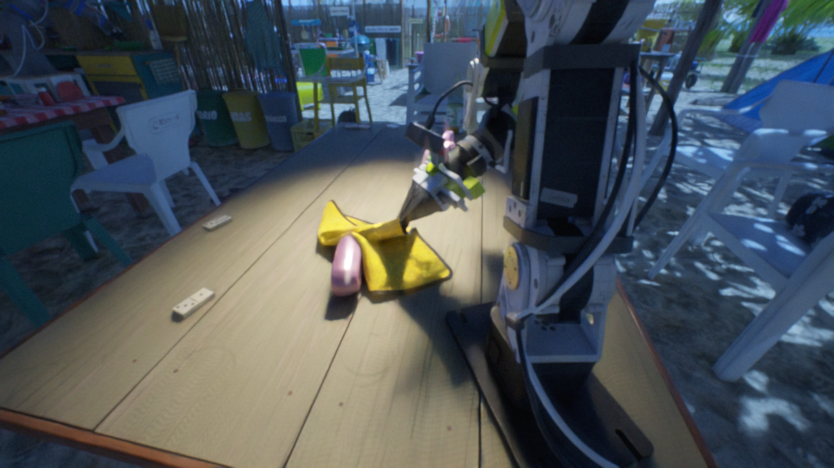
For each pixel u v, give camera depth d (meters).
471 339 0.393
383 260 0.498
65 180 1.215
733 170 1.227
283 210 0.693
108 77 3.121
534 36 0.259
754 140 1.552
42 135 1.105
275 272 0.519
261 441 0.308
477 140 0.456
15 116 1.454
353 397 0.343
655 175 2.702
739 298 1.486
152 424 0.322
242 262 0.541
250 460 0.294
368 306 0.454
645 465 0.289
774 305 1.004
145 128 1.503
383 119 4.366
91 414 0.330
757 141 1.549
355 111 2.651
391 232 0.505
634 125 0.230
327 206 0.671
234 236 0.608
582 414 0.316
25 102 1.614
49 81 1.656
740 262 1.709
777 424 1.022
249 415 0.328
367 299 0.466
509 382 0.324
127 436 0.312
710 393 1.107
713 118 4.271
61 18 3.398
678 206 2.237
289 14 9.081
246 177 2.732
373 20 8.750
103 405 0.338
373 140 1.111
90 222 1.350
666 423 0.319
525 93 0.280
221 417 0.327
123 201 2.370
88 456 0.960
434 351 0.391
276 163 2.995
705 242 1.869
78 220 1.308
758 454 0.949
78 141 1.217
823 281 0.911
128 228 2.053
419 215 0.466
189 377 0.364
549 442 0.244
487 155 0.456
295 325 0.427
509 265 0.299
